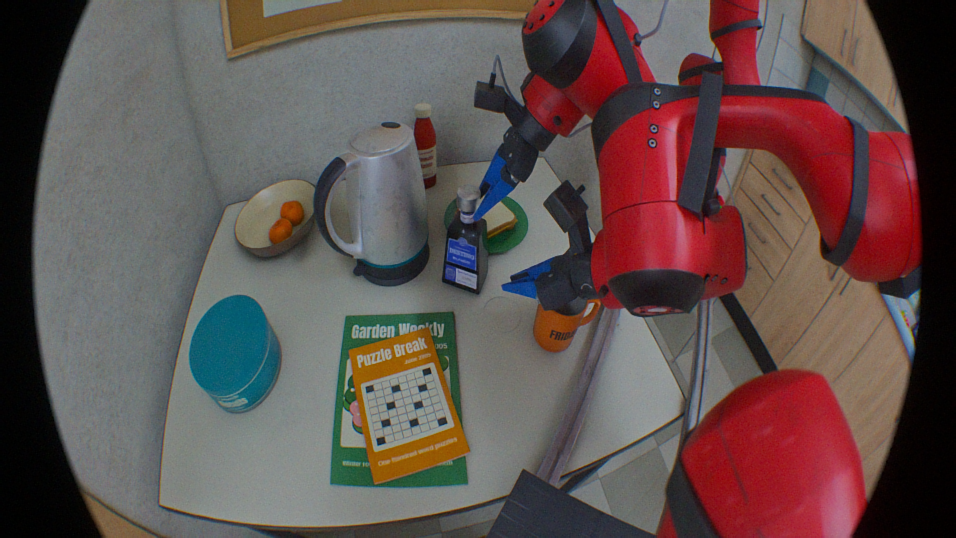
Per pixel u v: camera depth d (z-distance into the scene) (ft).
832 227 0.472
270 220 2.425
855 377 2.104
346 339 1.825
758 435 0.261
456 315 2.011
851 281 2.333
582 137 3.399
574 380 1.760
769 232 3.985
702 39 2.868
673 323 5.073
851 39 1.751
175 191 1.829
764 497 0.206
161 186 1.626
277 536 1.953
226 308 1.586
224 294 1.938
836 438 0.174
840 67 2.404
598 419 1.606
